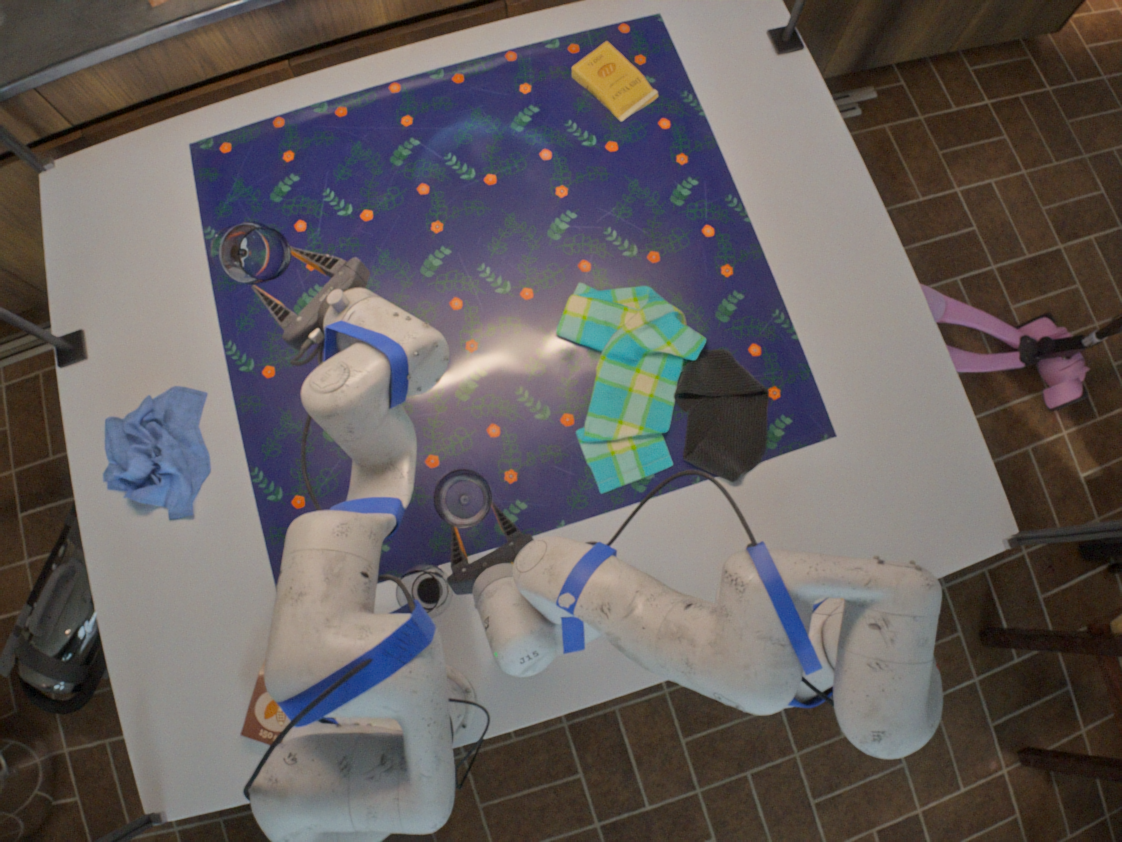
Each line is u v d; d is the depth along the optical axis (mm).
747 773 1795
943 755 1805
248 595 1185
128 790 1748
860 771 1797
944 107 2258
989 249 2143
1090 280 2128
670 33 1449
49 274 1312
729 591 641
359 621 586
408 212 1347
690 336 1252
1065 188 2202
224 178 1360
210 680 1150
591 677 1165
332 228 1337
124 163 1368
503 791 1778
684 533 1221
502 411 1263
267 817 570
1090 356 2070
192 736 1128
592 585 741
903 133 2230
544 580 772
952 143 2227
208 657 1159
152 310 1297
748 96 1417
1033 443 2005
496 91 1409
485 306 1306
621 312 1284
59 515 1914
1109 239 2163
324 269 870
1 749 1592
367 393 705
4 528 1900
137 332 1287
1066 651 1574
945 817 1766
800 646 615
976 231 2156
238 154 1372
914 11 1924
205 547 1201
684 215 1353
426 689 567
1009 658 1865
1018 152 2227
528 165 1372
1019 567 1923
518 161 1374
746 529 660
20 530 1901
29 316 2048
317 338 799
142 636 1163
